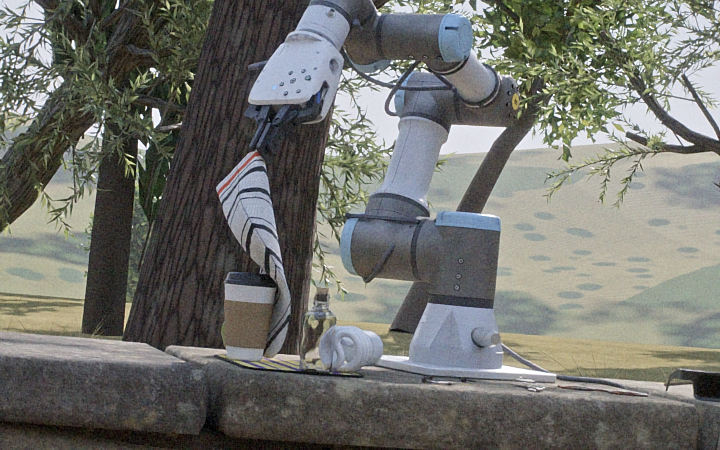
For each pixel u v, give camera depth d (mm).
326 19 2158
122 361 1911
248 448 1954
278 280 2066
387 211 2336
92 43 8196
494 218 2278
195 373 1893
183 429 1890
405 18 2226
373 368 2233
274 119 2097
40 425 1887
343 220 8786
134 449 1911
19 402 1831
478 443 1982
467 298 2260
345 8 2176
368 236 2328
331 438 1935
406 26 2217
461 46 2202
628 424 2032
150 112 15329
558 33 20765
